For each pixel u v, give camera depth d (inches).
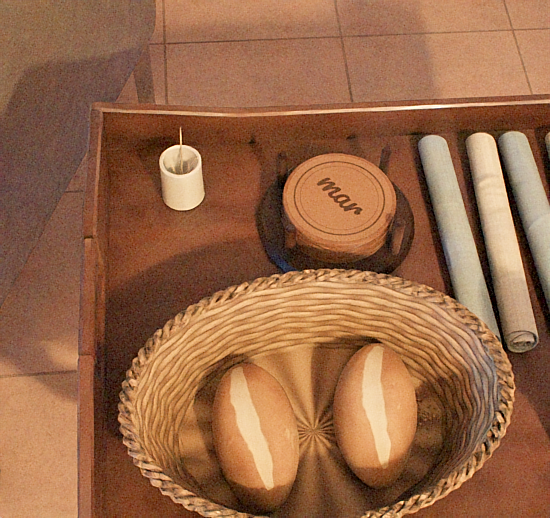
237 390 27.36
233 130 34.11
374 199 31.73
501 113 34.67
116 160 34.10
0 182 44.84
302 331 29.65
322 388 29.35
